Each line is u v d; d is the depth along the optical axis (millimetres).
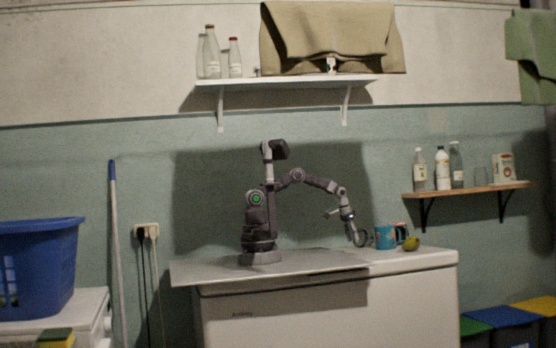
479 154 2918
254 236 2064
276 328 1986
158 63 2591
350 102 2777
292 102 2716
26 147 2449
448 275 2135
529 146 2991
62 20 2504
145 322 2526
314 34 1883
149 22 2590
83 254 2483
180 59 2613
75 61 2511
